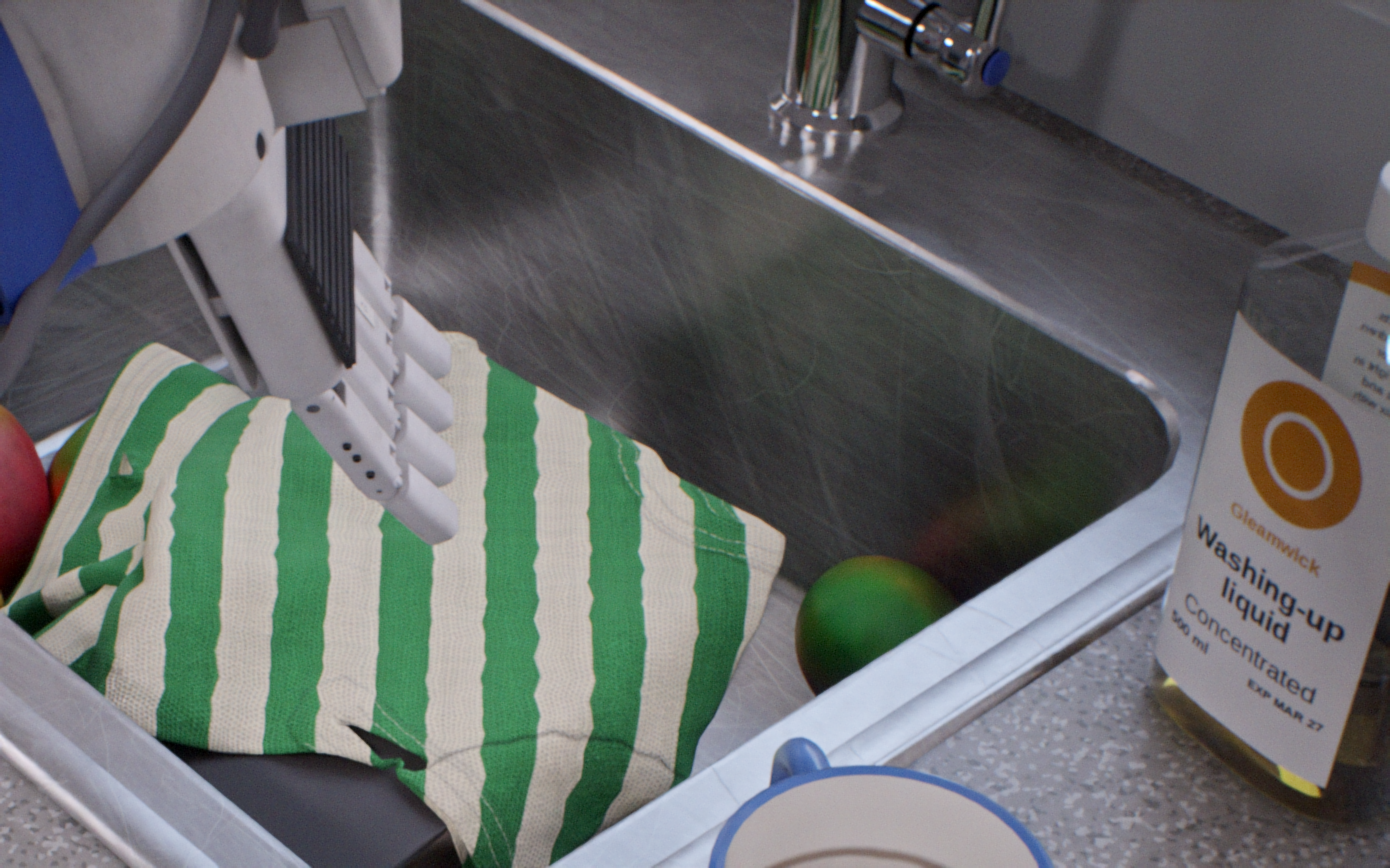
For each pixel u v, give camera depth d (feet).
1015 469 3.634
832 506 3.908
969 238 3.624
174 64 2.017
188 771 2.951
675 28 3.968
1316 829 2.919
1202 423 3.367
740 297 3.871
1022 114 3.839
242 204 2.469
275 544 3.421
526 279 4.183
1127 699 3.050
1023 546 3.679
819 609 3.640
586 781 3.330
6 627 3.101
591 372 4.163
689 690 3.394
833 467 3.875
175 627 3.319
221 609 3.348
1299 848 2.900
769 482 3.981
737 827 2.509
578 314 4.131
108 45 1.979
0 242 1.988
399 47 2.366
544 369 4.238
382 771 3.286
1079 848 2.897
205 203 2.088
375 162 4.295
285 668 3.353
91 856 2.877
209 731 3.303
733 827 2.507
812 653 3.651
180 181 2.066
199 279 2.561
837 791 2.568
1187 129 3.692
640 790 3.365
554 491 3.520
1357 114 3.491
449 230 4.267
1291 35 3.509
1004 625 3.118
